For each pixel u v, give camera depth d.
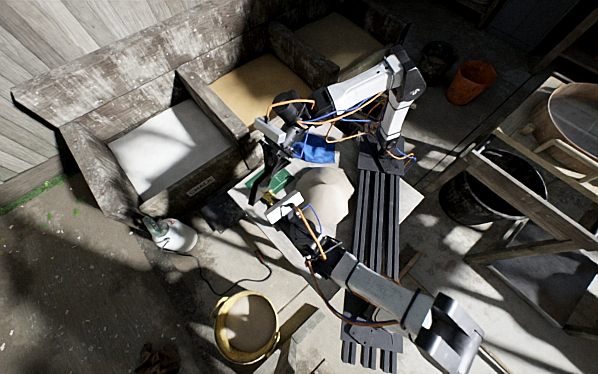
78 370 1.246
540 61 2.022
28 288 1.417
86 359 1.266
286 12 1.807
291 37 1.679
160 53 1.429
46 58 1.258
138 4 1.347
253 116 1.684
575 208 1.591
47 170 1.660
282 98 0.547
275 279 1.423
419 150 1.797
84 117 1.405
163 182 1.506
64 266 1.468
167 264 1.468
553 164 0.919
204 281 1.423
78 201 1.648
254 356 1.096
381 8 1.813
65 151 1.650
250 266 1.456
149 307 1.367
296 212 0.572
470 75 1.935
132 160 1.548
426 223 1.558
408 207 0.907
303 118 0.600
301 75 1.801
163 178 1.514
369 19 1.905
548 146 0.894
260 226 0.882
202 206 1.626
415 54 2.251
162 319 1.341
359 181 0.912
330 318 1.334
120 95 1.450
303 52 1.613
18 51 1.173
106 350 1.282
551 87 1.088
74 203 1.645
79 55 1.334
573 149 0.846
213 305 1.368
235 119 1.373
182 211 1.567
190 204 1.571
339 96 0.558
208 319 1.338
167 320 1.338
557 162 0.922
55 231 1.563
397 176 0.918
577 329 1.234
